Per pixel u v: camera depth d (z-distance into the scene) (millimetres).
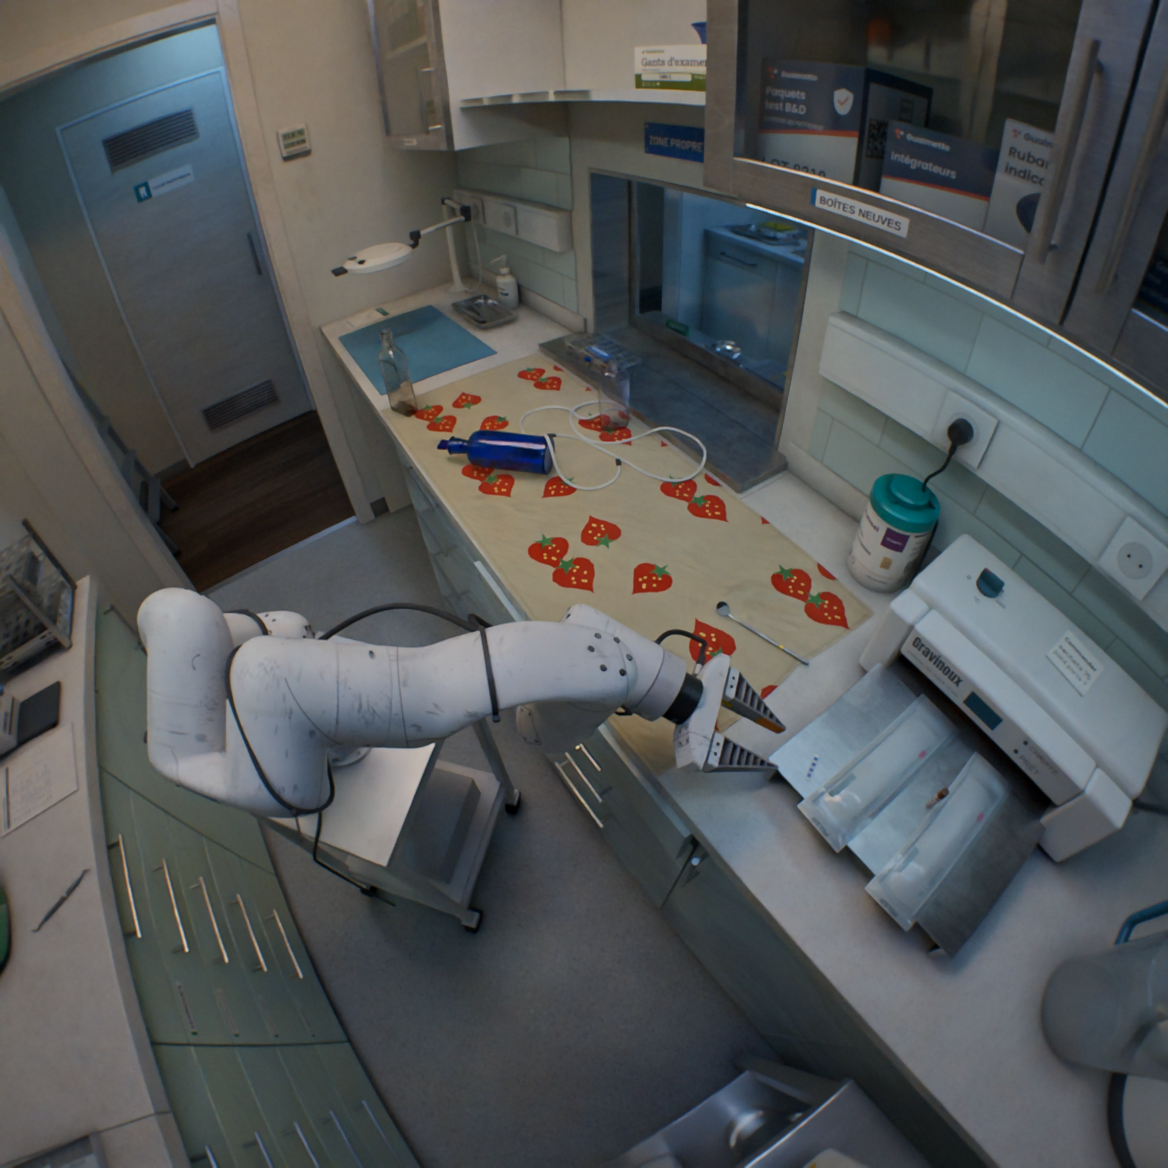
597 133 1039
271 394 2856
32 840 562
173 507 2501
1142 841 503
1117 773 447
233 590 2134
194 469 2782
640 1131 902
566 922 1302
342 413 2008
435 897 968
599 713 476
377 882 1195
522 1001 1154
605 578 904
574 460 1113
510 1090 986
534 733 515
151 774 922
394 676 418
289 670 377
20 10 564
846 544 935
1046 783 504
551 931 1285
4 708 667
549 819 1505
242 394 2745
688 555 930
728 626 830
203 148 1808
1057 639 577
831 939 519
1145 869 475
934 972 467
